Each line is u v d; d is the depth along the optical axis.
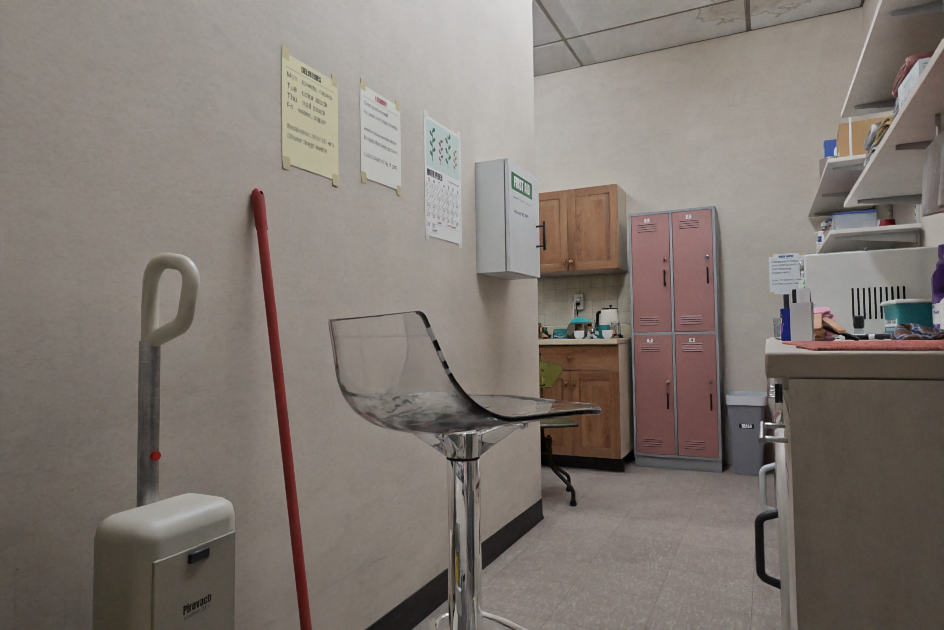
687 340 4.130
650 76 4.592
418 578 2.005
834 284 2.319
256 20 1.428
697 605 2.074
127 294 1.120
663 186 4.531
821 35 4.109
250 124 1.402
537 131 4.974
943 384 0.776
